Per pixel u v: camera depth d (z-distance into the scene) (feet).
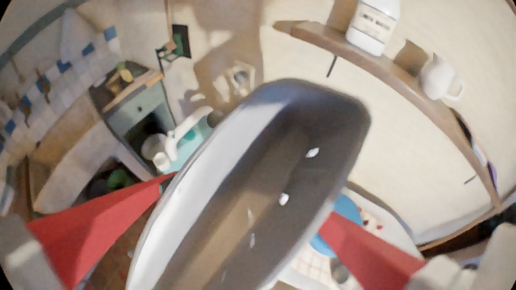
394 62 0.774
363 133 0.185
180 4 1.340
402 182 1.454
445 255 2.032
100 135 1.925
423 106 0.551
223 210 0.341
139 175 3.485
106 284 1.879
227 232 0.340
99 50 2.025
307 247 1.299
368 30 0.597
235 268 0.257
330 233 0.196
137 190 0.181
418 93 0.545
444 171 0.978
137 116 2.570
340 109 0.239
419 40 0.594
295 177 0.323
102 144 2.029
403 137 1.153
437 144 0.924
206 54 1.779
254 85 1.770
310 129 0.363
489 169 0.387
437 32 0.454
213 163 0.285
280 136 0.377
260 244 0.248
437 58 0.443
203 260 0.322
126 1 1.575
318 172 0.227
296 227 0.188
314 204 0.188
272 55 1.386
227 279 0.244
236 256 0.308
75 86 1.843
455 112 0.655
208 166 0.282
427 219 1.475
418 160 1.161
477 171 0.398
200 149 0.269
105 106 1.867
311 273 1.144
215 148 0.279
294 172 0.341
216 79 2.021
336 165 0.200
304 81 0.253
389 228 1.436
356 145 0.182
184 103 2.989
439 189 1.117
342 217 0.208
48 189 0.946
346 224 0.183
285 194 0.320
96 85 2.230
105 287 1.799
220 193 0.318
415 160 1.187
